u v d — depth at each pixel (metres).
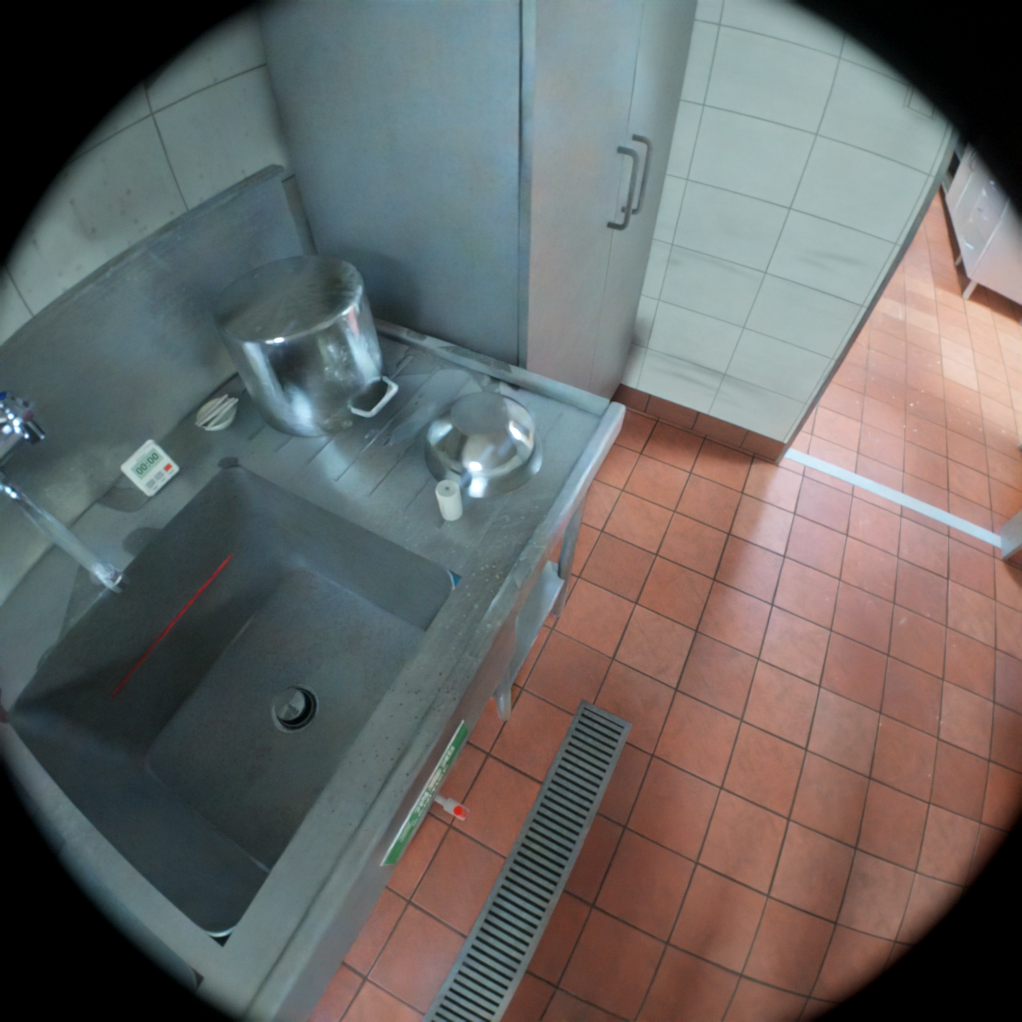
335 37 0.636
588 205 0.932
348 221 0.907
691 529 1.792
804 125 1.122
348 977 1.057
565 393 0.889
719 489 1.894
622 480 1.911
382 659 0.969
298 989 0.445
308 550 0.982
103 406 0.720
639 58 0.849
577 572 1.688
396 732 0.588
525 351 0.957
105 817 0.551
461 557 0.722
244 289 0.756
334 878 0.483
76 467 0.713
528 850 1.234
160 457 0.767
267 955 0.450
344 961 1.079
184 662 0.876
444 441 0.760
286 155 0.858
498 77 0.602
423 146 0.726
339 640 0.988
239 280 0.771
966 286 2.888
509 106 0.626
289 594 1.041
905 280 2.850
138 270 0.684
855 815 1.268
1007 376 2.375
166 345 0.780
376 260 0.952
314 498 0.776
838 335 1.489
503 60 0.582
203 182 0.742
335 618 1.014
